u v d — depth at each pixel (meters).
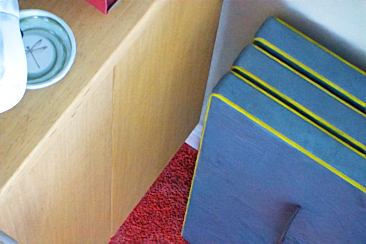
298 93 1.434
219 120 1.478
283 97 1.433
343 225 1.509
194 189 1.750
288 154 1.433
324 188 1.450
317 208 1.516
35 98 1.139
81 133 1.293
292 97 1.432
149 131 1.622
